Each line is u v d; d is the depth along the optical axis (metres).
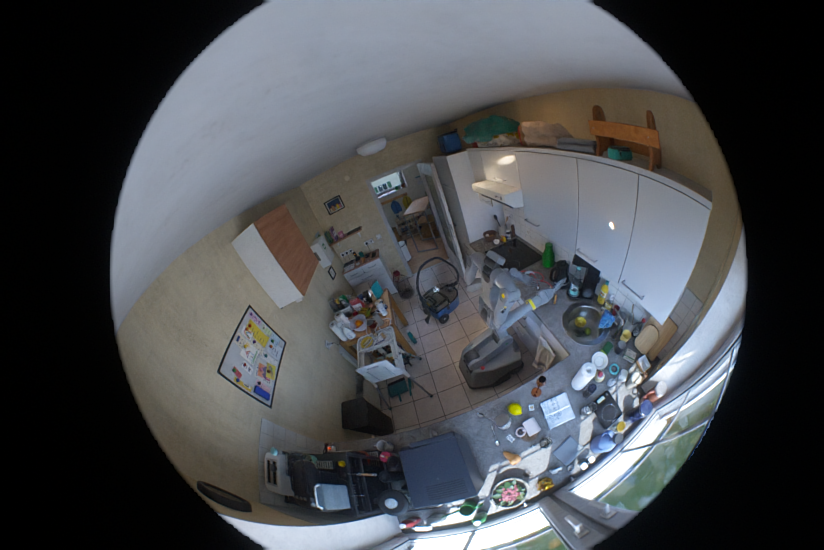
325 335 1.985
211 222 0.661
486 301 1.469
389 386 2.266
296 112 0.341
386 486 0.713
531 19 0.099
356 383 2.034
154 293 0.259
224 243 0.926
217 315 0.724
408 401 2.042
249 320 1.000
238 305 0.944
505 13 0.099
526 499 0.478
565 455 0.604
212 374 0.518
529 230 2.117
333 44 0.139
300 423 0.978
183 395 0.255
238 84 0.092
